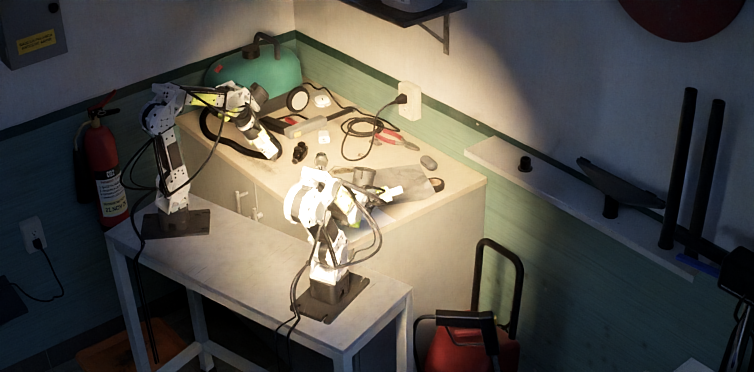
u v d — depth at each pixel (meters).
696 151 2.232
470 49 2.784
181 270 2.594
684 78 2.181
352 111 3.316
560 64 2.507
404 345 2.589
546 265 2.867
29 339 3.342
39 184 3.112
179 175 2.671
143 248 2.679
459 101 2.918
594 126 2.489
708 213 2.269
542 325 2.990
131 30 3.101
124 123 3.239
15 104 2.930
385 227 2.726
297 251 2.658
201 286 2.559
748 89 2.039
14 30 2.707
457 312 2.628
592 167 2.447
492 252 3.067
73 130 3.115
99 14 2.996
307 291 2.485
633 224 2.413
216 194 3.317
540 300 2.953
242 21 3.382
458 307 3.150
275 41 3.240
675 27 2.105
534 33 2.543
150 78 3.231
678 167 2.183
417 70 3.033
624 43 2.295
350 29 3.255
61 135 3.092
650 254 2.309
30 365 3.392
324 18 3.361
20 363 3.357
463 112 2.922
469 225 2.994
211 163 3.252
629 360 2.706
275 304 2.457
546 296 2.921
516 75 2.665
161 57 3.224
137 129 3.285
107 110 3.090
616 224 2.415
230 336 3.618
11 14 2.678
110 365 3.475
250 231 2.750
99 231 3.358
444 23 2.827
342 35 3.309
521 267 2.673
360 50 3.253
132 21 3.088
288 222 2.929
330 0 3.287
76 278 3.374
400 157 3.058
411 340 2.602
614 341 2.732
